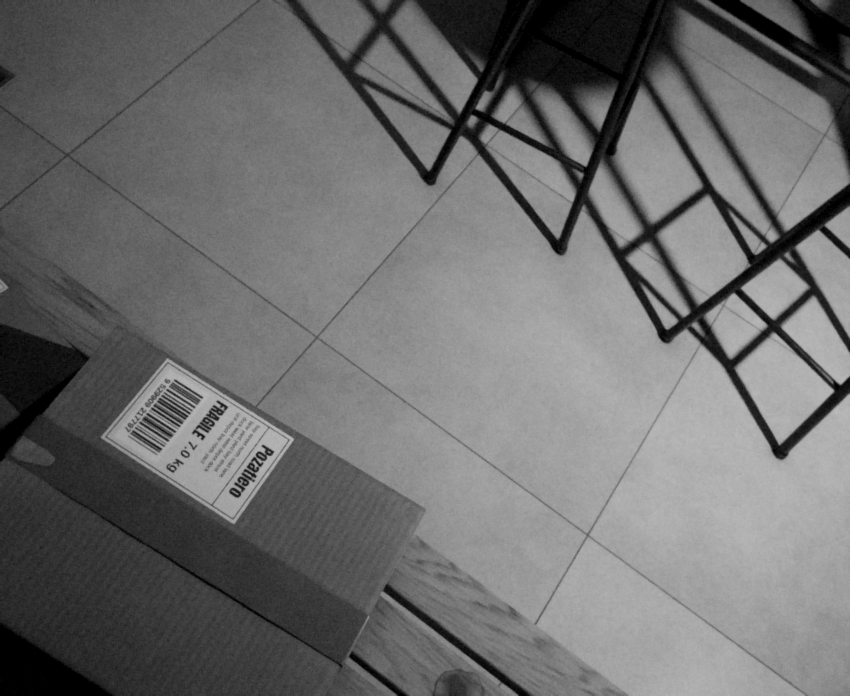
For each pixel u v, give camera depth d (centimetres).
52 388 97.4
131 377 89.0
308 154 185.8
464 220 185.8
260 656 79.8
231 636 80.1
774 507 169.8
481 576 153.5
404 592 104.7
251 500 85.7
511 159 195.4
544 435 167.5
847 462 177.2
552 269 184.5
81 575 80.0
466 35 209.3
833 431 179.8
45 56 184.3
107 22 191.2
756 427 176.9
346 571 84.6
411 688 100.2
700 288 189.4
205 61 191.5
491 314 177.0
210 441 87.4
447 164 191.5
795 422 179.1
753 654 156.4
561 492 163.0
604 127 160.4
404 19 207.8
